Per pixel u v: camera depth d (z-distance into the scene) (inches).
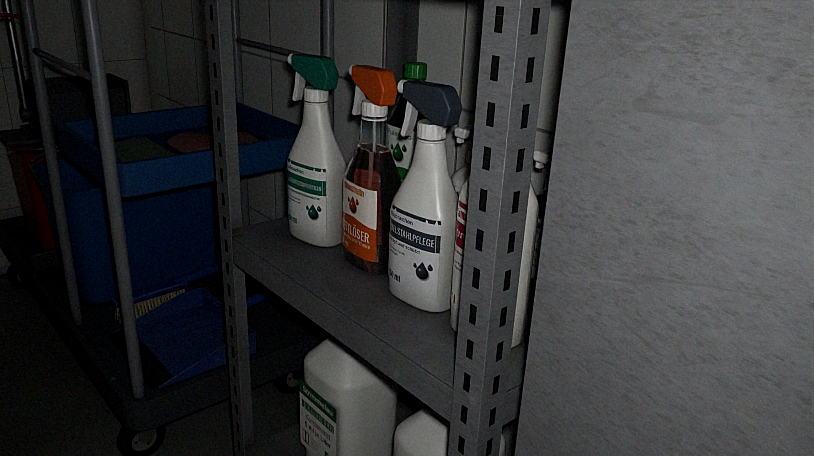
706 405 16.87
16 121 74.45
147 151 47.89
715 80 15.14
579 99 18.45
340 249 38.82
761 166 14.63
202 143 49.70
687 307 16.81
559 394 21.24
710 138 15.49
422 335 30.40
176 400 47.86
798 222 14.20
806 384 14.68
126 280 43.42
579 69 18.26
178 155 44.01
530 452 22.96
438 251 31.00
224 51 37.30
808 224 14.04
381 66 48.06
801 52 13.54
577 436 20.91
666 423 17.99
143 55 81.21
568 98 18.76
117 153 47.13
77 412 56.08
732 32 14.63
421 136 30.30
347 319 31.75
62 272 65.92
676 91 15.99
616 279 18.52
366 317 31.70
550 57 36.86
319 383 41.32
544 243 20.58
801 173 13.97
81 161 47.31
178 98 77.01
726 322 16.00
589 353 19.86
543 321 21.25
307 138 37.57
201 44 69.48
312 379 41.92
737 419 16.22
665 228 16.92
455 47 42.14
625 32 16.86
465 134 35.74
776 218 14.57
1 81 72.33
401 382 29.42
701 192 15.92
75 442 52.72
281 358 53.12
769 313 15.08
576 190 19.13
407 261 32.17
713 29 14.97
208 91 70.60
